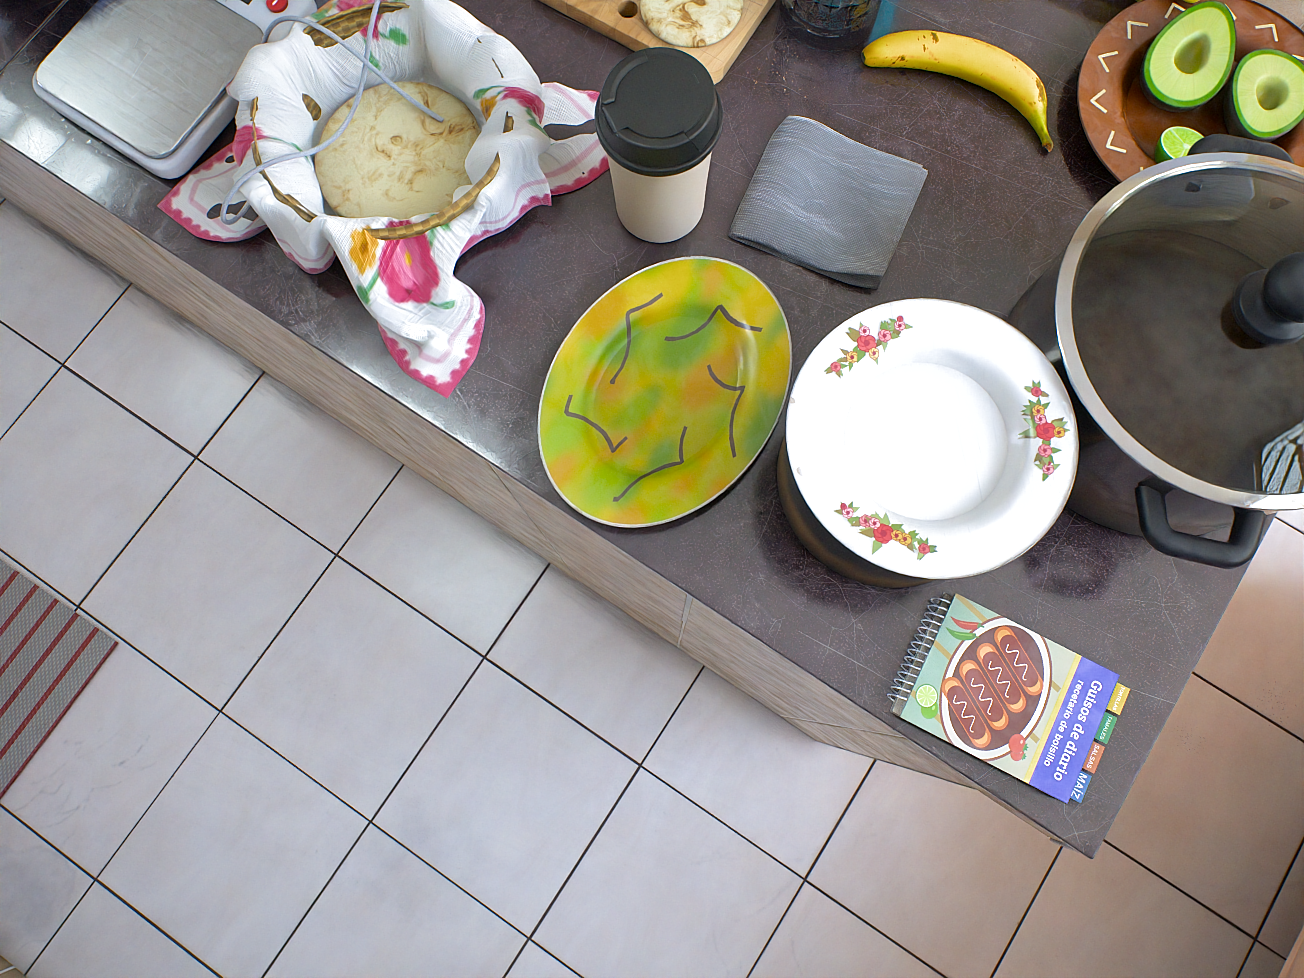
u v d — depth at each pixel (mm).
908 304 620
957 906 1452
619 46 810
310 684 1538
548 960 1441
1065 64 801
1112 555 707
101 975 1444
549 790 1497
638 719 1520
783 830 1479
